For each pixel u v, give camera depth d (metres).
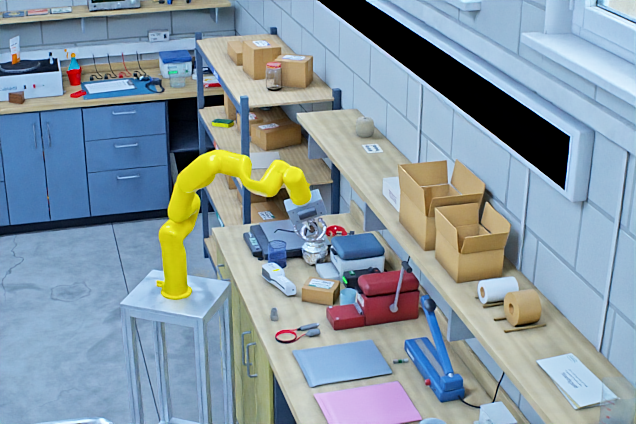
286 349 3.686
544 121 2.762
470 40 3.236
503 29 3.063
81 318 5.640
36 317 5.638
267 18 6.129
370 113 4.408
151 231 6.704
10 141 6.333
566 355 2.650
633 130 2.377
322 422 3.273
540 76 2.805
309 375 3.513
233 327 4.441
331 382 3.475
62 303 5.793
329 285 4.012
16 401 4.874
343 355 3.623
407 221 3.374
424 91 3.763
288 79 4.937
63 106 6.330
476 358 3.504
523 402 3.201
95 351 5.323
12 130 6.309
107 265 6.244
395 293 3.938
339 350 3.654
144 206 6.769
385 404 3.342
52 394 4.941
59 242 6.534
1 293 5.887
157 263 6.278
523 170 3.043
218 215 5.636
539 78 2.812
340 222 4.705
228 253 4.401
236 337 4.393
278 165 3.609
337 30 4.751
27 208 6.539
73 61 6.736
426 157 3.821
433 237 3.237
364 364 3.569
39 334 5.469
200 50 5.668
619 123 2.433
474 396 3.411
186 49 7.034
